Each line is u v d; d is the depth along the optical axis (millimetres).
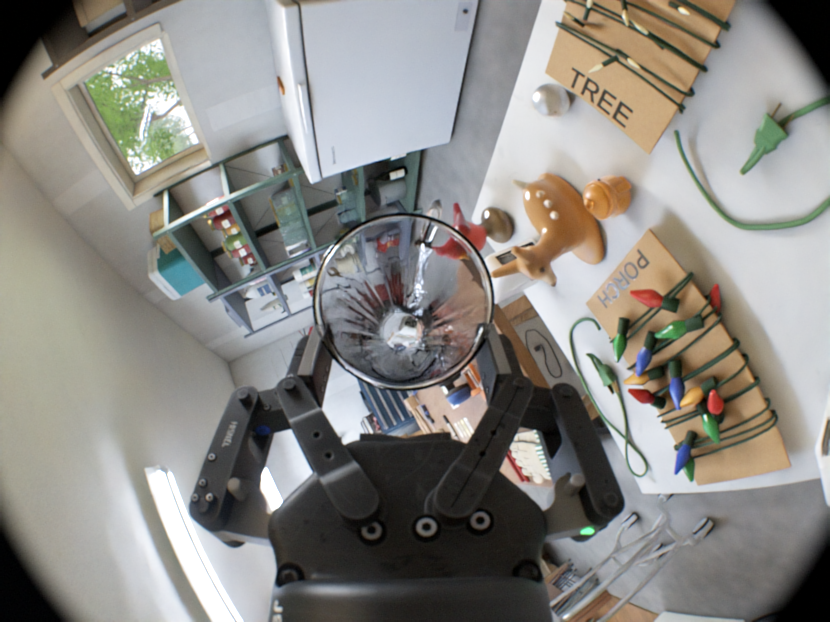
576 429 107
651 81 189
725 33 113
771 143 125
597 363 444
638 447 421
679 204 246
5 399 527
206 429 2441
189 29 908
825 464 89
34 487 515
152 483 1248
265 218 2336
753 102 128
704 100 169
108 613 493
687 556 1097
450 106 1518
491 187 523
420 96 1383
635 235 315
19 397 613
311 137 1308
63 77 621
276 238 2588
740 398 218
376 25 954
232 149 1680
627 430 433
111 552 741
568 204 364
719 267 229
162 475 1308
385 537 78
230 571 1540
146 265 1954
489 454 95
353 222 2634
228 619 1023
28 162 758
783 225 147
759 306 196
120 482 1075
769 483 198
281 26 840
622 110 233
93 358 1265
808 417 152
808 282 140
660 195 263
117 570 705
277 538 74
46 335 899
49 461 662
